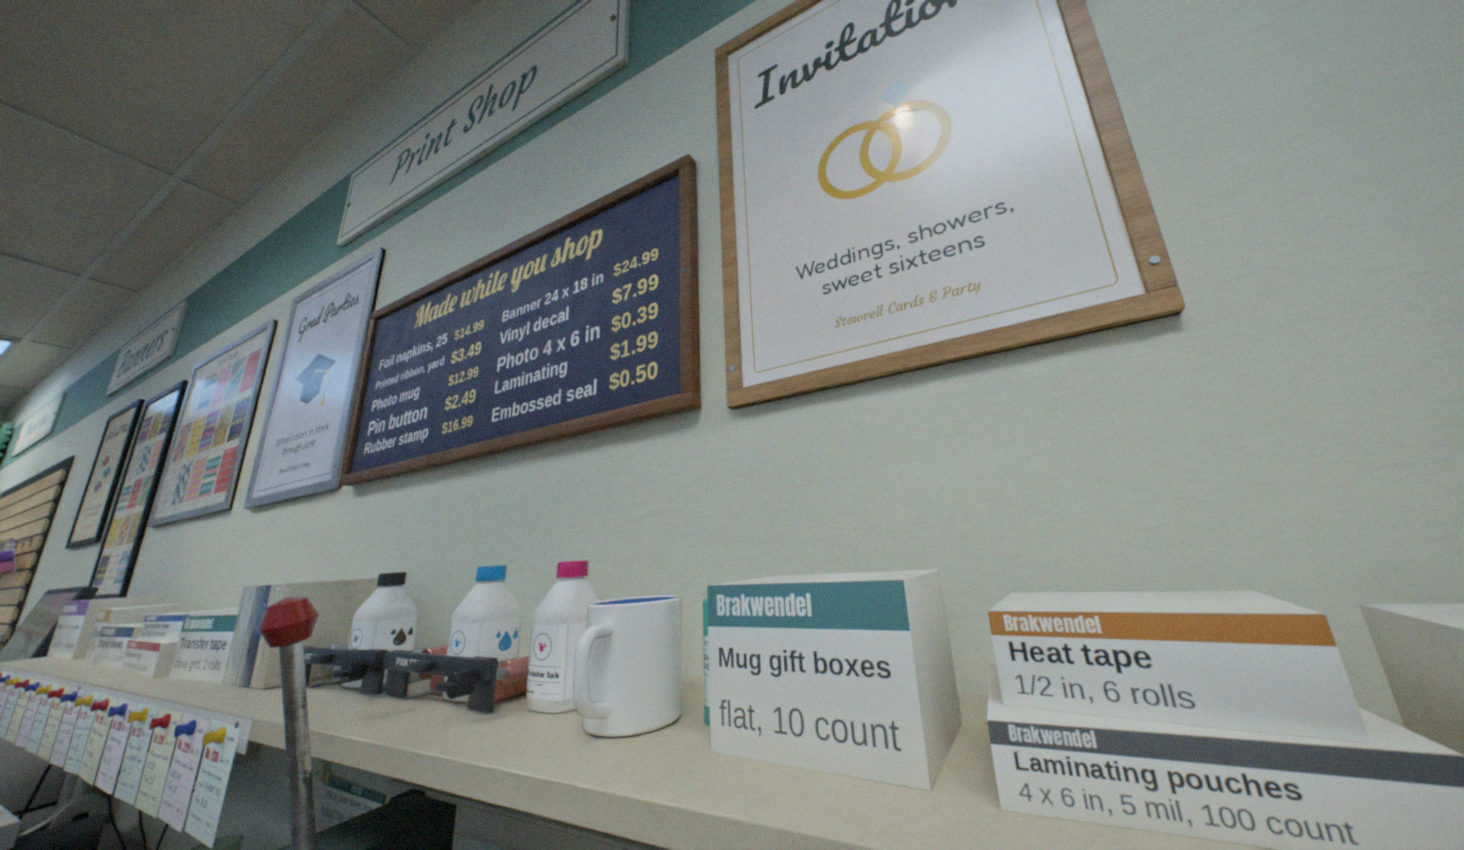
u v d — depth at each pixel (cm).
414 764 36.5
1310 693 20.7
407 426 93.1
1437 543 32.3
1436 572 32.0
